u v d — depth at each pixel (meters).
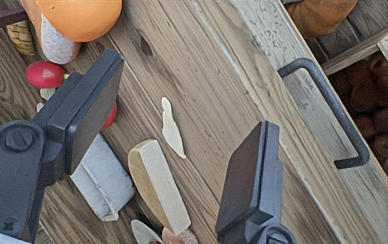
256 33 0.302
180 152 0.329
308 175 0.226
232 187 0.115
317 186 0.228
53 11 0.244
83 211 0.643
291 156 0.223
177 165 0.368
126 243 0.667
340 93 0.794
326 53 0.865
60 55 0.367
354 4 0.690
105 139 0.528
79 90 0.091
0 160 0.074
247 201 0.095
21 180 0.073
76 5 0.233
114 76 0.105
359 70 0.736
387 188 0.341
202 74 0.248
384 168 0.786
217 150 0.288
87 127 0.098
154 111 0.341
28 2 0.345
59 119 0.083
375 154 0.790
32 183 0.074
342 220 0.231
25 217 0.069
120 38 0.316
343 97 0.790
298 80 0.314
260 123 0.115
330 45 0.836
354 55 0.633
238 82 0.223
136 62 0.316
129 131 0.426
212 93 0.251
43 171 0.087
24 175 0.074
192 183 0.362
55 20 0.250
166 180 0.387
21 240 0.067
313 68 0.271
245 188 0.101
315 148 0.237
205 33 0.222
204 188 0.346
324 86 0.271
